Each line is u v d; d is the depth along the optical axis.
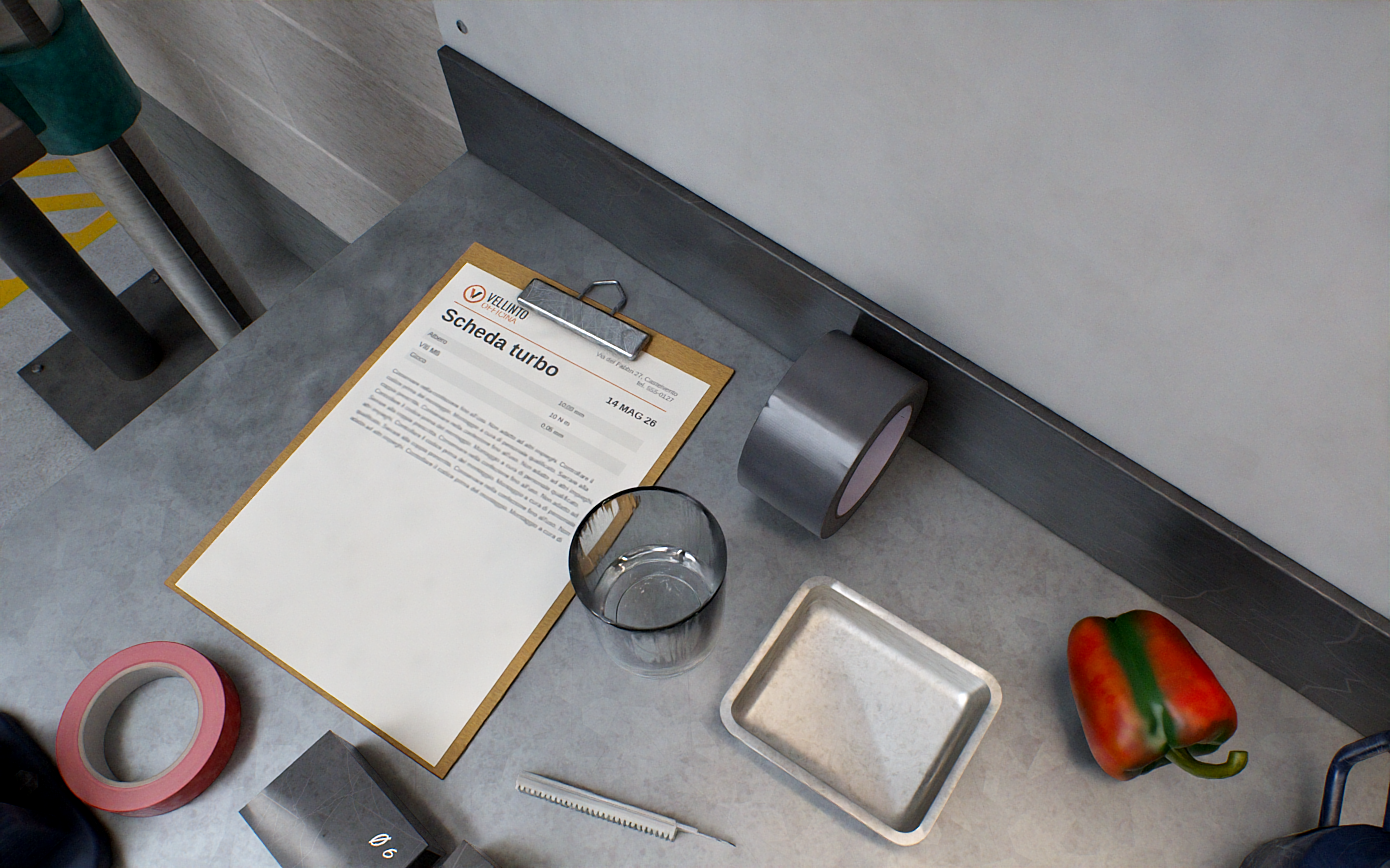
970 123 0.442
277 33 1.162
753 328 0.694
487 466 0.654
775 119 0.530
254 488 0.651
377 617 0.606
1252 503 0.495
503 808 0.553
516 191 0.775
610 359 0.693
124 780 0.564
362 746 0.571
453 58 0.706
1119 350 0.482
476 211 0.766
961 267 0.516
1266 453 0.464
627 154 0.655
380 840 0.508
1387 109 0.318
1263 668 0.575
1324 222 0.362
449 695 0.581
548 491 0.644
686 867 0.535
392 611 0.607
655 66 0.566
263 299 1.862
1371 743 0.498
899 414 0.610
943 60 0.427
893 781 0.551
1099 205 0.427
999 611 0.600
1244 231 0.387
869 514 0.634
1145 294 0.445
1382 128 0.324
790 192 0.568
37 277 1.504
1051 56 0.390
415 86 1.017
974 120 0.440
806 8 0.458
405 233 0.758
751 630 0.599
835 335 0.579
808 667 0.584
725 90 0.540
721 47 0.517
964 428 0.607
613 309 0.710
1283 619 0.530
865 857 0.535
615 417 0.670
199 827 0.551
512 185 0.778
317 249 1.762
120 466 0.665
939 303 0.550
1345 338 0.391
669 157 0.625
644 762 0.563
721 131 0.569
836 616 0.597
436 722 0.574
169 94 1.685
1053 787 0.550
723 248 0.644
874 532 0.628
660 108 0.593
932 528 0.628
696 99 0.563
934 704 0.571
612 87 0.610
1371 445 0.419
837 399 0.547
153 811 0.545
